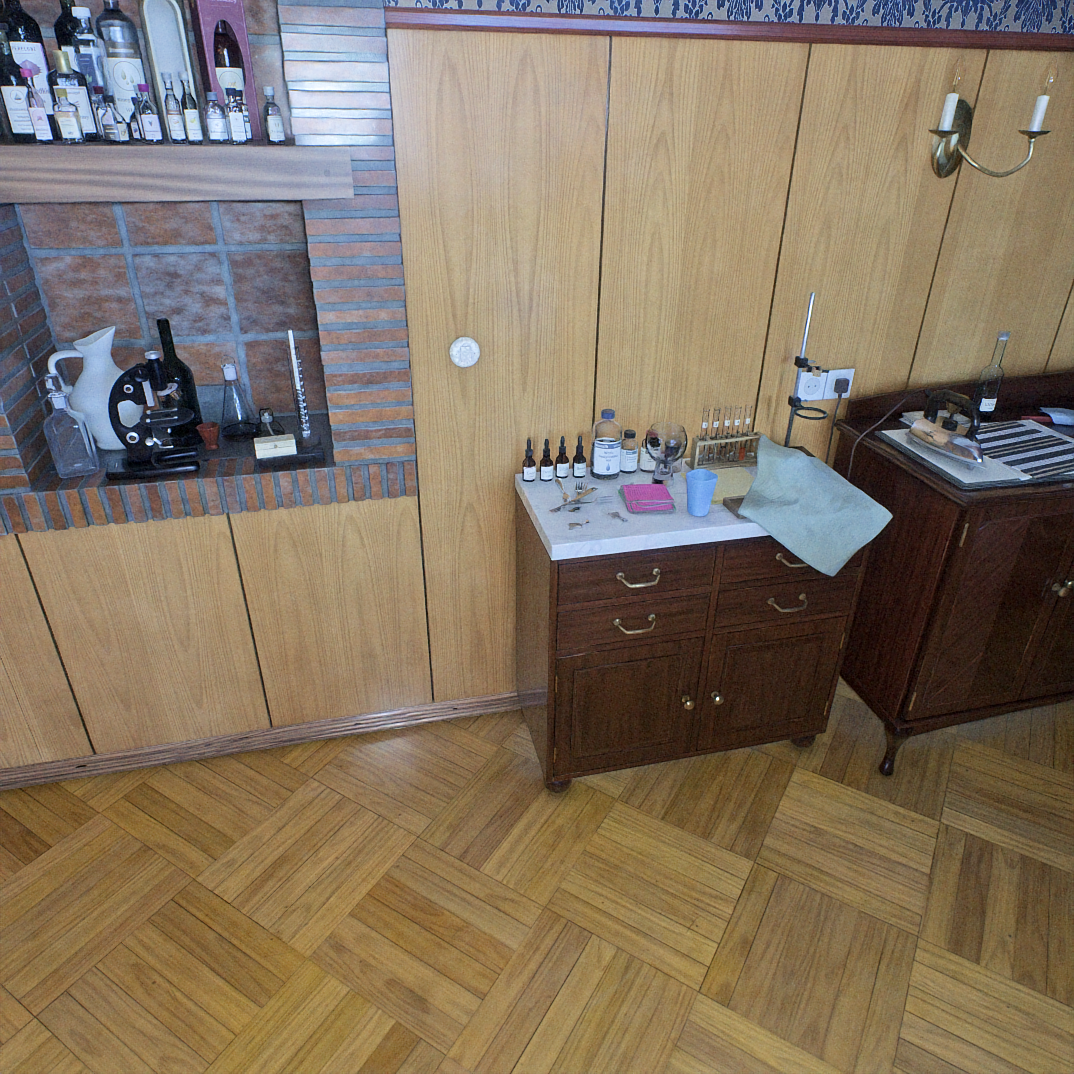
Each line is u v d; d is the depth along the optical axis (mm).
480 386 1959
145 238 1960
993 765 2278
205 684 2175
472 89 1647
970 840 2042
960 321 2210
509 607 2301
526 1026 1616
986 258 2135
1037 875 1951
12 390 1749
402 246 1760
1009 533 1888
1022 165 1895
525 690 2265
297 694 2265
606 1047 1582
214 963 1727
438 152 1688
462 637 2311
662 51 1701
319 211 1670
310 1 1496
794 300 2056
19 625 1963
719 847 2014
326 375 1834
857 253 2036
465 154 1703
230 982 1690
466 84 1640
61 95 1484
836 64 1801
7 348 1755
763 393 2166
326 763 2255
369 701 2340
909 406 2250
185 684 2159
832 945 1781
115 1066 1540
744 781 2213
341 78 1563
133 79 1653
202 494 1899
